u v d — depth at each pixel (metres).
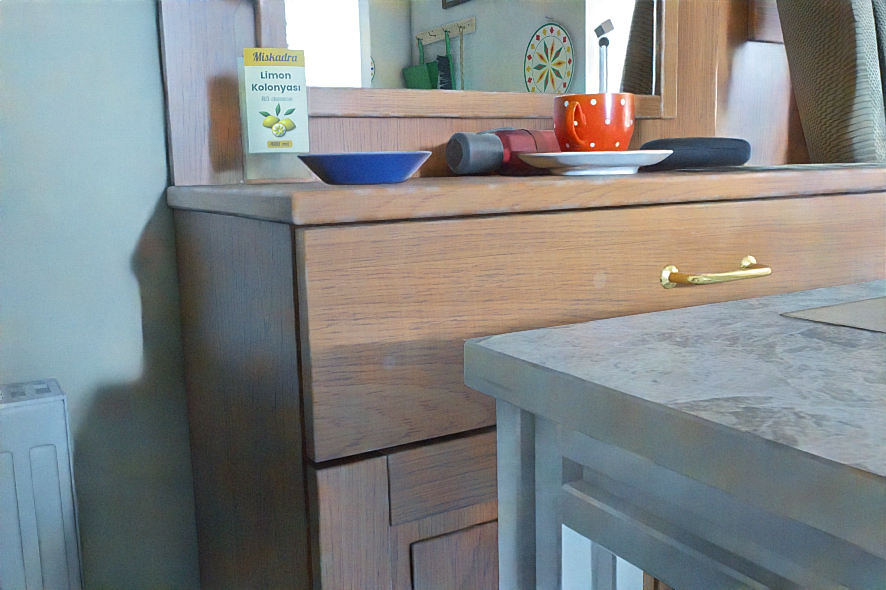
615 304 0.690
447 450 0.623
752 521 0.250
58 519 0.720
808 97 1.077
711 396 0.272
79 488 0.832
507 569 0.374
